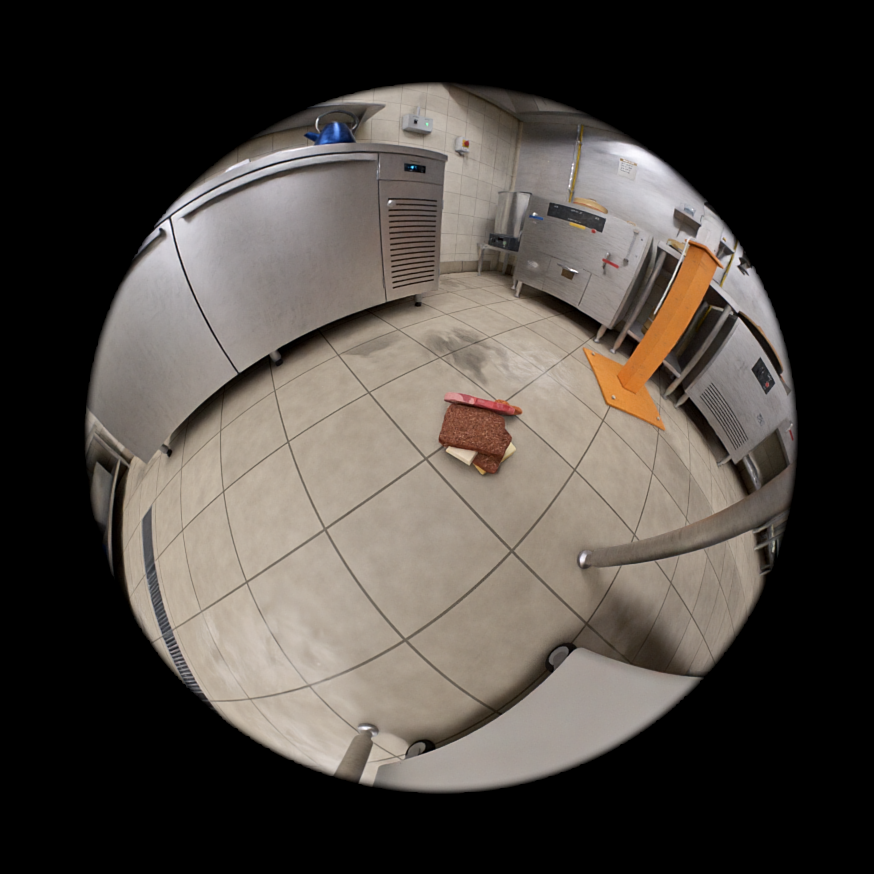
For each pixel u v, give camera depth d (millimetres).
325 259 478
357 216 409
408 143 359
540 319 1046
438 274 835
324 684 177
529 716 90
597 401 669
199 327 293
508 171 756
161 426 297
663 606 235
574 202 610
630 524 405
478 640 279
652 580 298
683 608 195
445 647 270
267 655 179
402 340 792
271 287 419
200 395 421
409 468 487
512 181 867
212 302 284
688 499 428
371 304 751
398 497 446
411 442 527
